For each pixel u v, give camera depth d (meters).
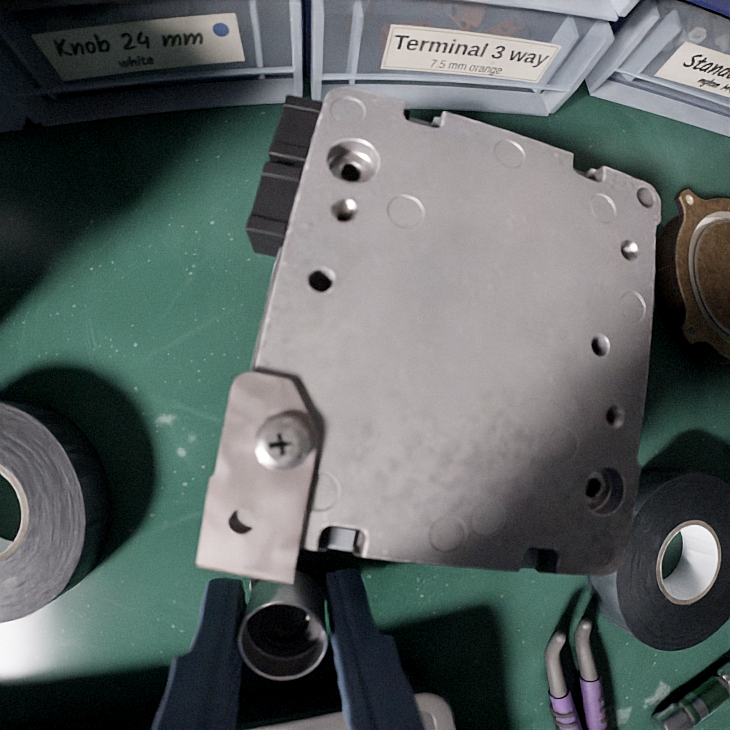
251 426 0.097
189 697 0.079
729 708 0.167
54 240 0.142
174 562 0.140
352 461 0.101
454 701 0.149
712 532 0.150
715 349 0.160
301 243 0.103
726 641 0.169
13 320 0.138
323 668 0.144
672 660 0.164
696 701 0.154
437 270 0.108
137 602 0.136
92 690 0.131
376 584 0.149
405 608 0.150
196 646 0.094
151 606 0.137
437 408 0.105
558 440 0.109
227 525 0.094
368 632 0.102
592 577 0.157
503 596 0.155
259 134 0.157
